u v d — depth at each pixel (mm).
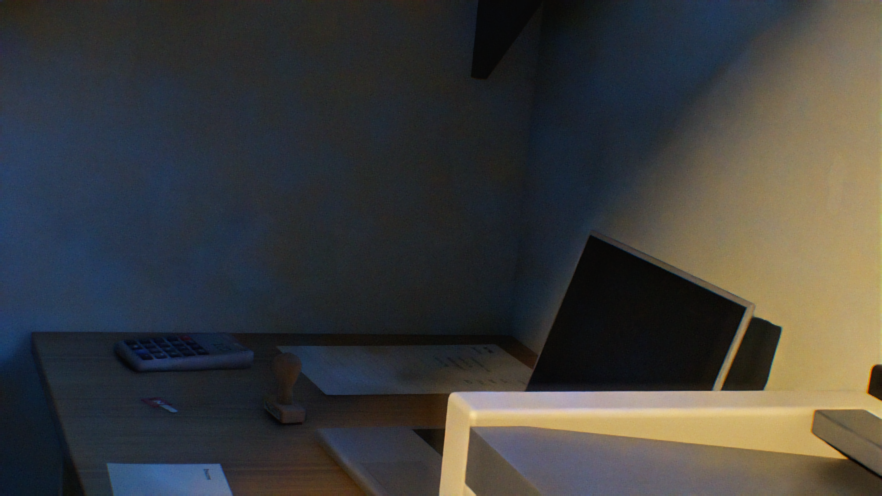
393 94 2113
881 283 1418
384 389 1922
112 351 1974
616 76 1932
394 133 2128
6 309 2028
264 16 2032
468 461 1114
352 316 2178
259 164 2082
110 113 2004
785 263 1572
